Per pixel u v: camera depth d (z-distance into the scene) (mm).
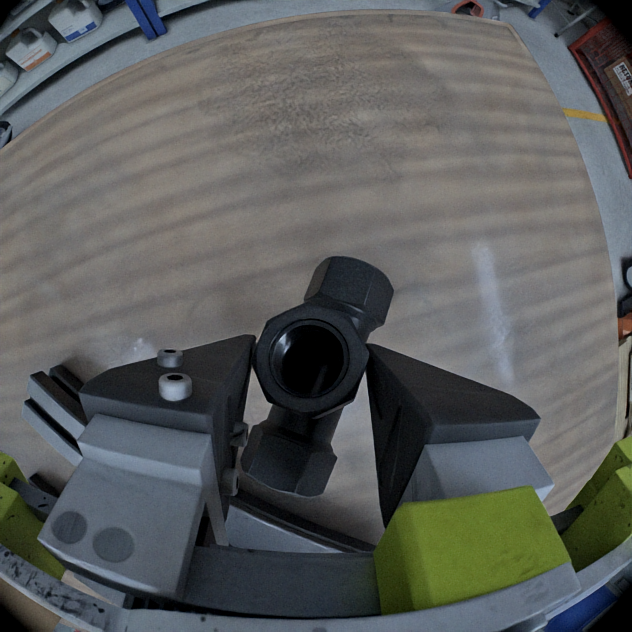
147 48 962
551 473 221
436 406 57
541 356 212
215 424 53
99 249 198
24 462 207
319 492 101
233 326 204
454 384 70
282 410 104
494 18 821
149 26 868
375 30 191
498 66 195
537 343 211
